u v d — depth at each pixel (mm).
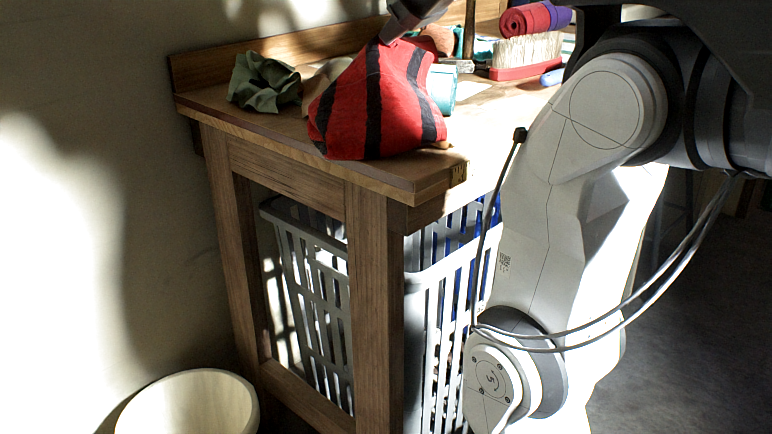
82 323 1148
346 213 924
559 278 640
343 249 1054
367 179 834
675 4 450
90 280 1132
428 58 909
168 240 1229
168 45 1100
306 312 1273
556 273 641
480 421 746
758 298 1894
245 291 1258
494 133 924
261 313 1297
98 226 1110
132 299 1211
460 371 1327
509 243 683
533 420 760
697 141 480
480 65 1227
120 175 1111
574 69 531
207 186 1257
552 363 668
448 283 1057
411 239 1555
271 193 1391
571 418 794
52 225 1049
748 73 426
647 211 653
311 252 1159
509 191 618
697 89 464
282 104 1063
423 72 916
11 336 1057
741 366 1622
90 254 1116
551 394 677
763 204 2421
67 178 1042
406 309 1024
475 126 953
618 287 690
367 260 929
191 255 1282
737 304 1867
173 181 1195
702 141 477
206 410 1333
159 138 1144
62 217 1057
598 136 507
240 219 1175
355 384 1084
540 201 590
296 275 1332
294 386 1284
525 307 694
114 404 1258
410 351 1075
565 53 1369
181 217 1234
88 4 980
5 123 946
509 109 1024
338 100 875
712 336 1733
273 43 1244
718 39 434
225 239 1238
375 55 866
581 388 703
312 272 1187
